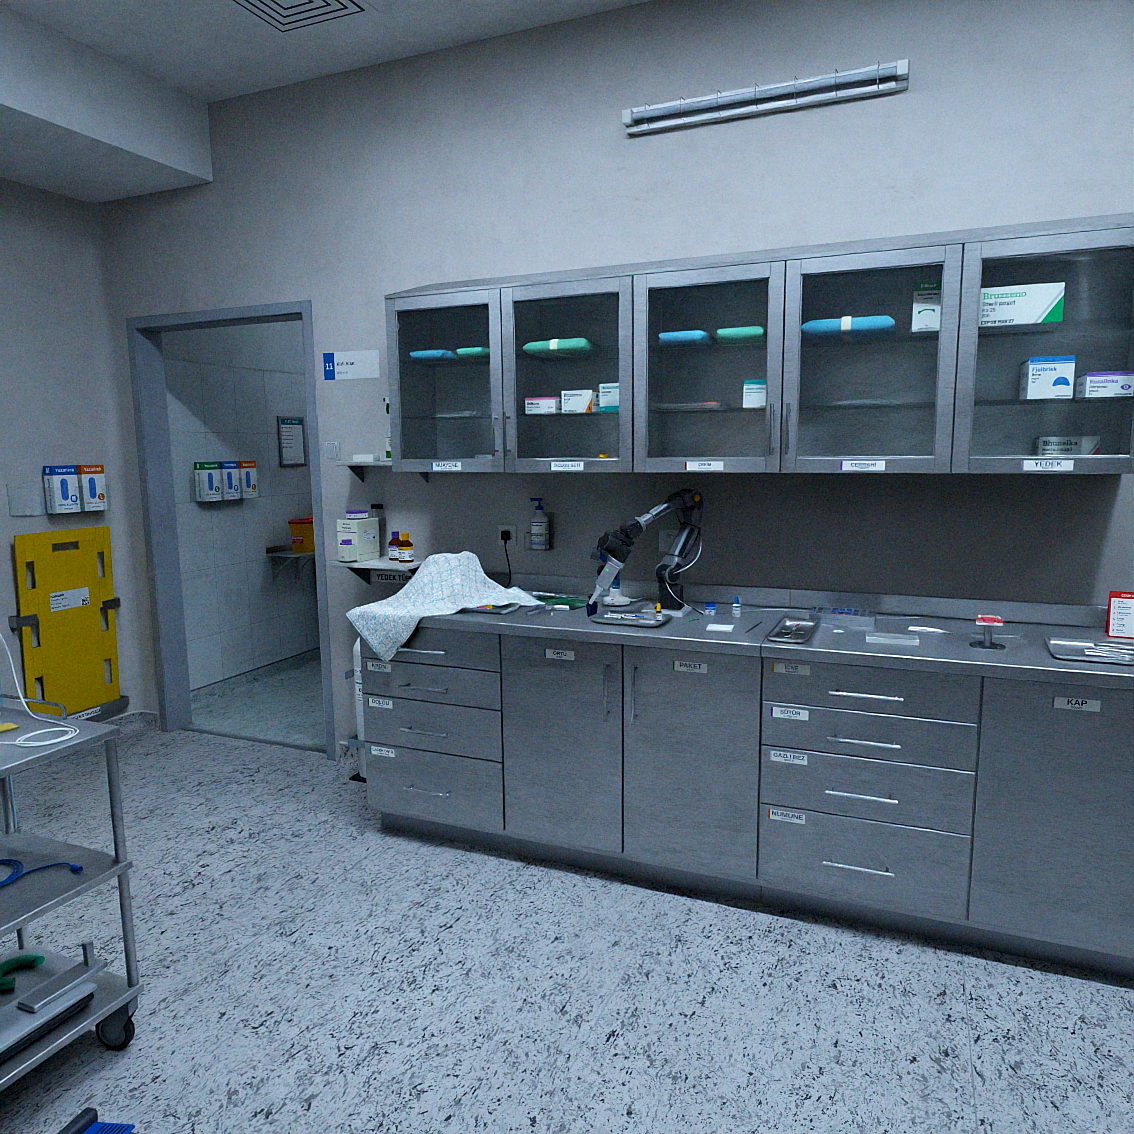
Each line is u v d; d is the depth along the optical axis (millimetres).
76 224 4004
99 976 2077
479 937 2512
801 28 2729
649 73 2941
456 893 2762
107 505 4227
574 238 3133
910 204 2675
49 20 2993
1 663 3770
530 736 2836
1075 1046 2032
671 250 2996
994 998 2211
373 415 3600
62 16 2966
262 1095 1905
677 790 2649
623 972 2337
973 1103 1860
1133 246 2197
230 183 3729
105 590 4180
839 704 2410
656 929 2543
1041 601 2684
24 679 3871
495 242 3262
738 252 2901
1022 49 2500
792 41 2745
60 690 4001
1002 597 2728
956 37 2562
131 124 3372
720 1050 2031
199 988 2288
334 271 3576
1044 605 2663
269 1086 1932
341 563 3480
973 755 2286
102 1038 2054
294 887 2811
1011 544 2696
